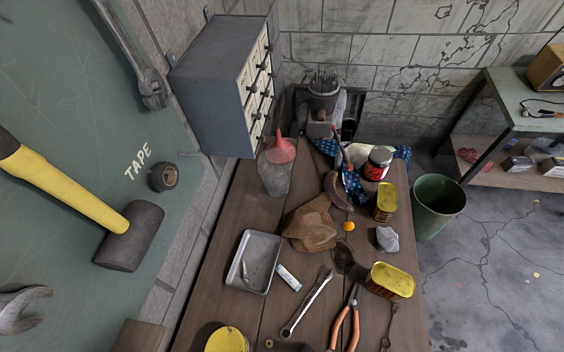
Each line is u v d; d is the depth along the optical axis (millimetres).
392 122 1848
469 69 1460
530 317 1351
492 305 1386
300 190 870
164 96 431
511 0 1195
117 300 432
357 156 932
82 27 326
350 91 1595
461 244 1587
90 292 379
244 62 526
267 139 1022
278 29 1422
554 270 1480
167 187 463
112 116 379
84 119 338
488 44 1346
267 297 674
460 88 1555
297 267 717
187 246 681
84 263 363
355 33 1404
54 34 297
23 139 277
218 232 793
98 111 356
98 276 388
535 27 1264
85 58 332
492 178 1557
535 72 1273
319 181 888
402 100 1687
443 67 1473
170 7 510
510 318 1350
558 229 1619
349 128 1713
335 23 1377
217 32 613
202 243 770
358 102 1689
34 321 272
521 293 1416
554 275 1465
